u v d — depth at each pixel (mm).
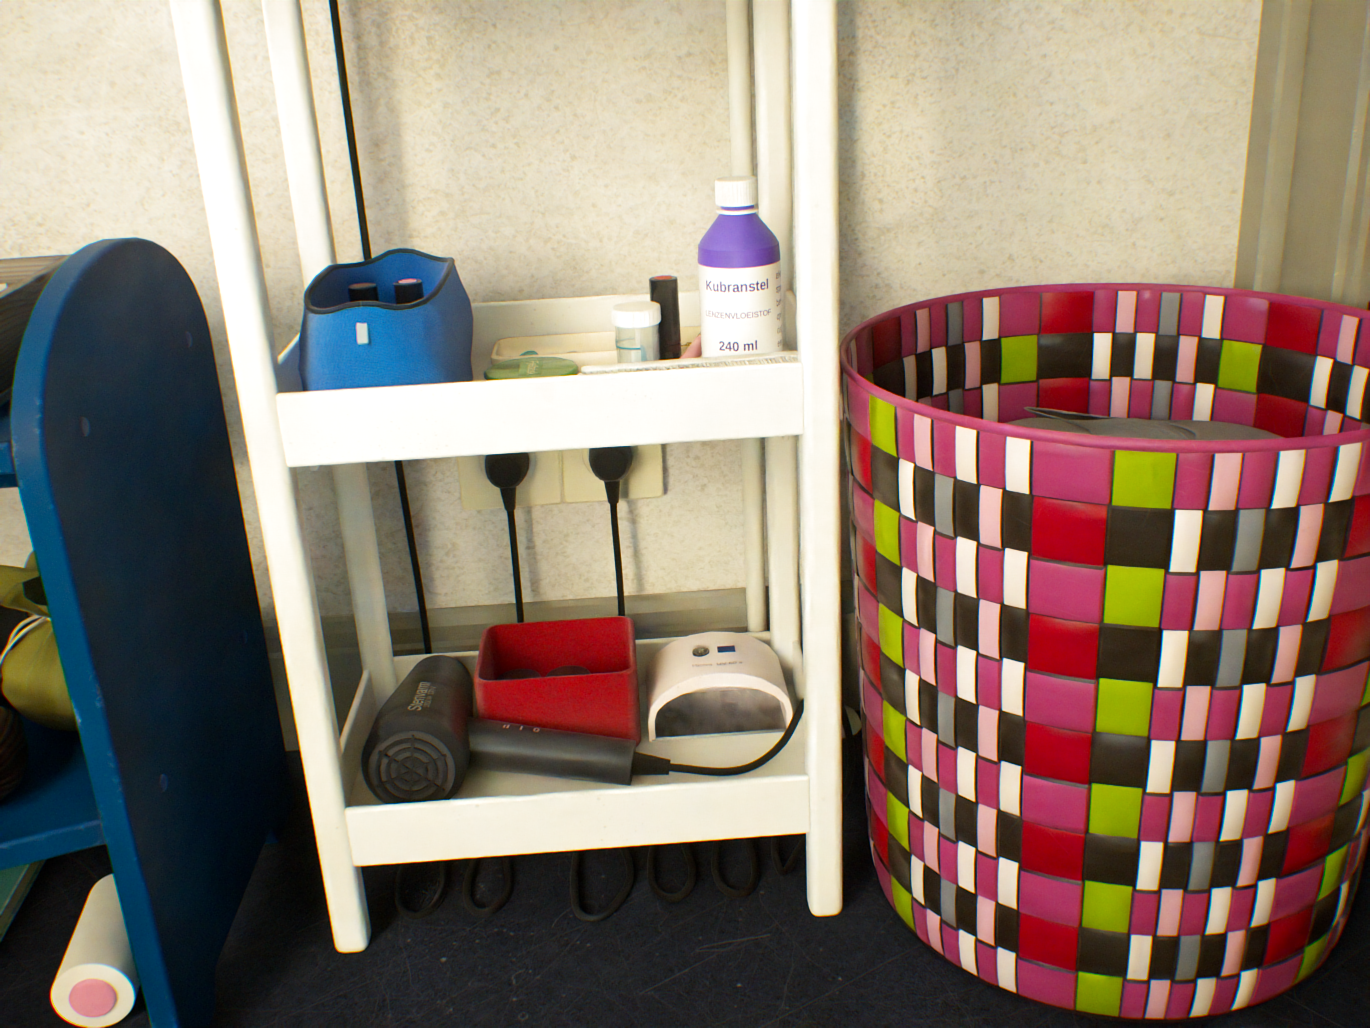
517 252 1072
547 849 920
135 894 788
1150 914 800
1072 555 720
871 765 934
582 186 1056
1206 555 698
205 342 965
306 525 1145
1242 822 771
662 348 919
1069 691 754
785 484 1051
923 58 1036
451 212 1058
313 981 917
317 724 872
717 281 869
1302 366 956
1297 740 754
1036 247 1095
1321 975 877
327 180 1043
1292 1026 836
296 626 846
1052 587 733
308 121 934
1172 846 777
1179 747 749
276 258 1062
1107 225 1092
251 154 1033
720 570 1183
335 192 1047
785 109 949
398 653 1175
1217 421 931
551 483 1130
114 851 776
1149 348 1025
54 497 698
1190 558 700
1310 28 992
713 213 1070
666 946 934
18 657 858
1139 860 785
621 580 1142
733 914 963
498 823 910
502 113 1033
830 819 922
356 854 912
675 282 906
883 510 816
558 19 1011
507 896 987
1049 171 1074
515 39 1014
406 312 812
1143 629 723
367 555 1053
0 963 950
